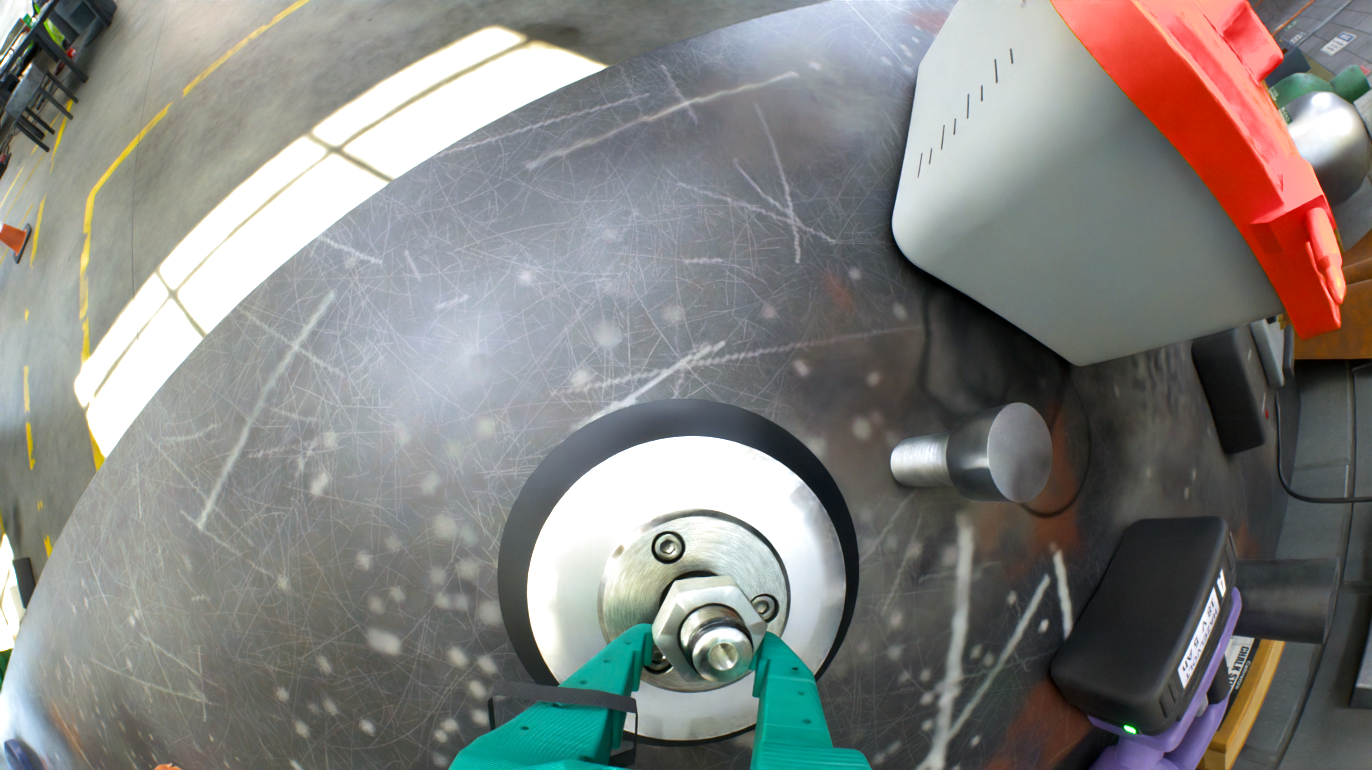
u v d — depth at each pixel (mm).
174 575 125
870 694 156
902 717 155
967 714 157
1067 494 185
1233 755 100
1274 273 62
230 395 148
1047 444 115
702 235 187
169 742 97
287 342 157
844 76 220
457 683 140
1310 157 254
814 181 200
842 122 211
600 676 89
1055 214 119
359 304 165
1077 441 192
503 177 183
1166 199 84
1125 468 193
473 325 169
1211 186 62
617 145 192
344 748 124
